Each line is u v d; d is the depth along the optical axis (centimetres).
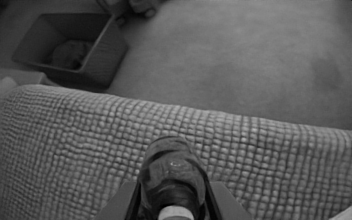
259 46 111.3
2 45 144.2
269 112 98.5
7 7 166.8
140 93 110.1
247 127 34.1
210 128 34.4
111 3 98.5
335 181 28.5
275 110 98.4
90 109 38.2
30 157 36.2
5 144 37.9
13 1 168.7
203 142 33.6
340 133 32.5
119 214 6.9
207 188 9.6
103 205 32.0
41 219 31.6
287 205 28.5
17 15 156.1
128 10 120.9
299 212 27.8
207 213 29.7
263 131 33.4
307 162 30.4
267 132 33.2
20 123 39.4
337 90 97.4
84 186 33.2
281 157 31.3
